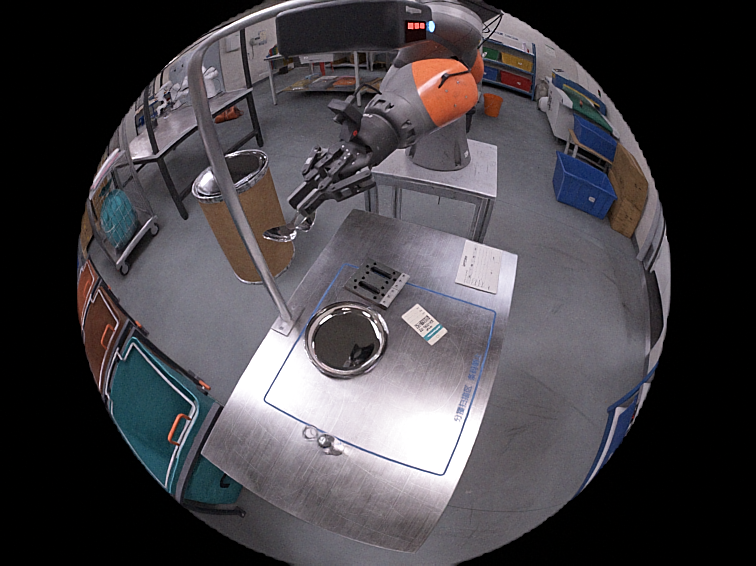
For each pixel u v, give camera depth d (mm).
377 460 484
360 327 659
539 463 990
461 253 776
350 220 867
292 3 130
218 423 521
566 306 1498
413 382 579
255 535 790
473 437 498
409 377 586
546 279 1622
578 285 1580
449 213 1984
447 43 377
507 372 1306
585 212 2014
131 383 806
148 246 1984
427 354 614
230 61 3788
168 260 1859
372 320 665
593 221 1948
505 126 2956
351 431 522
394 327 657
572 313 1466
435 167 941
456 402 546
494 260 754
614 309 1444
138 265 1859
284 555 709
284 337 650
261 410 546
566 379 1235
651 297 1444
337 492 443
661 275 1316
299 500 428
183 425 1144
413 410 543
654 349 1017
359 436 515
